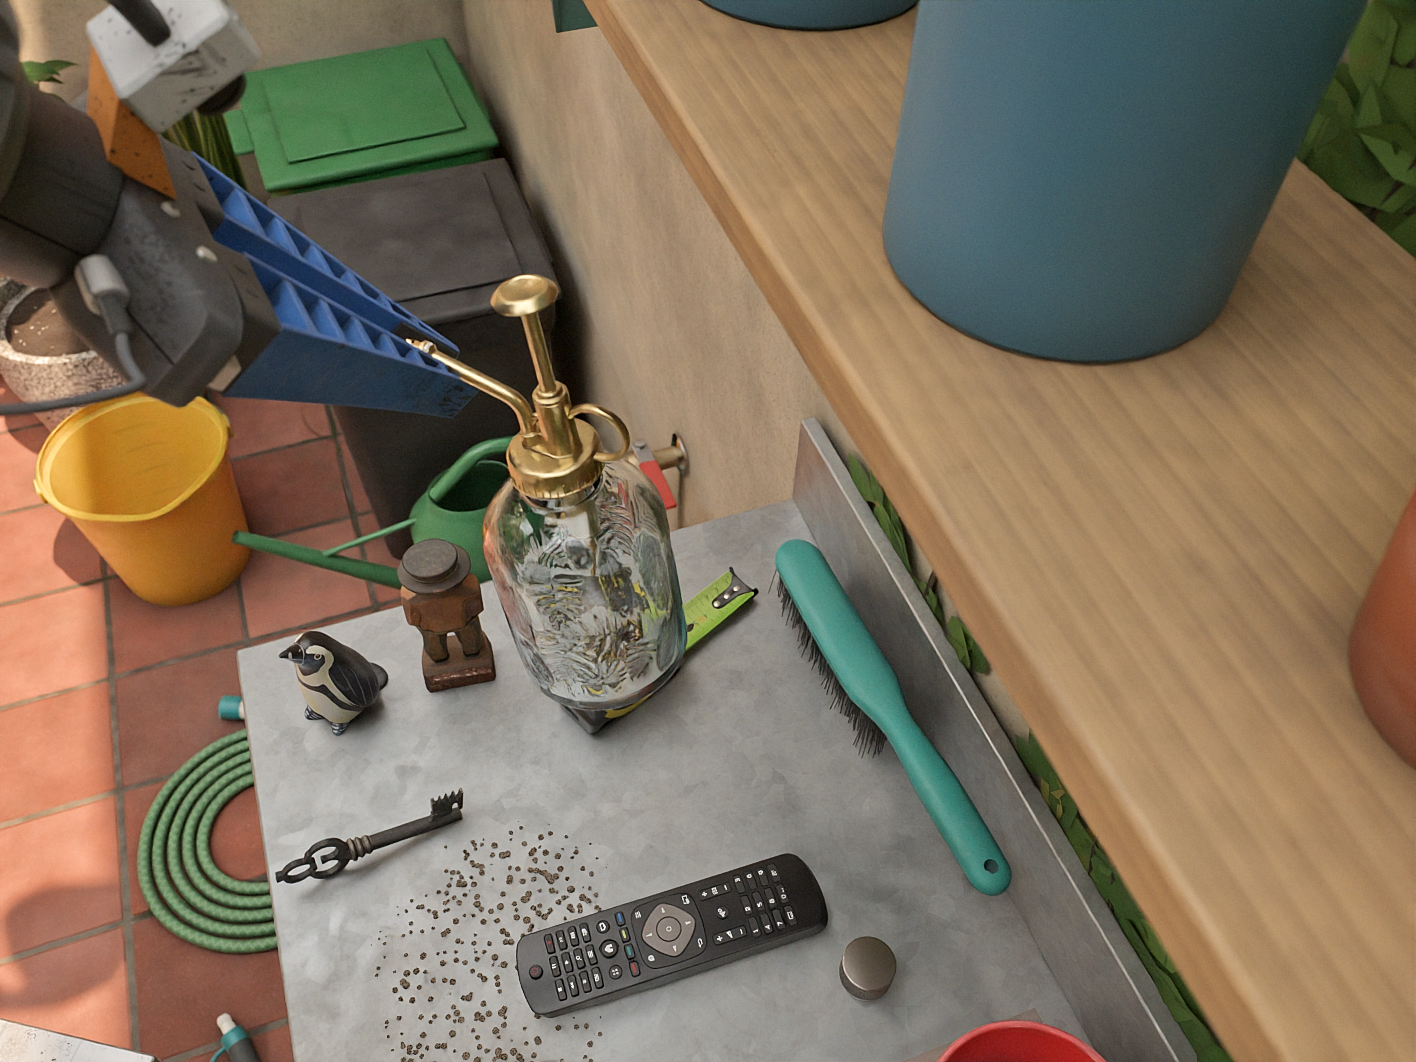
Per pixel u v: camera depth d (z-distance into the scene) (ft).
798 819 2.535
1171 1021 1.999
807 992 2.305
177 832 5.272
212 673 5.853
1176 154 0.883
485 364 5.377
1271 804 0.784
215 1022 4.806
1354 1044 0.688
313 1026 2.243
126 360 0.992
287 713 2.670
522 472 1.492
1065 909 2.204
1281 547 0.925
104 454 5.992
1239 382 1.043
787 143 1.264
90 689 5.779
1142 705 0.830
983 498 0.950
